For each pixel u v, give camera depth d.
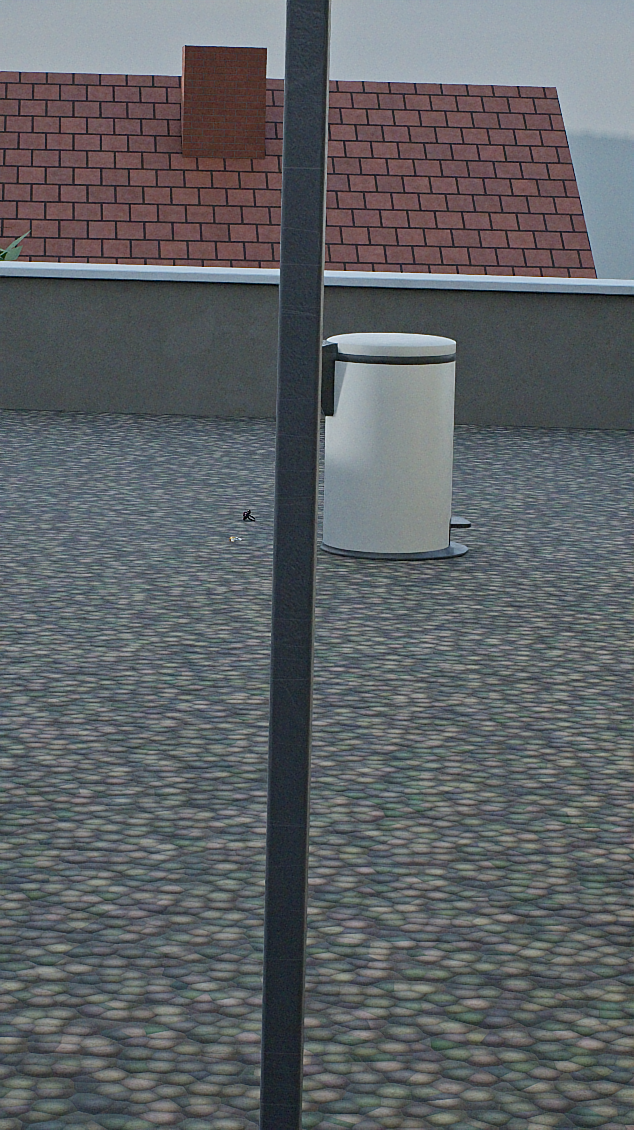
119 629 4.394
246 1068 2.312
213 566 5.081
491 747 3.593
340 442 5.225
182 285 7.887
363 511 5.212
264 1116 0.777
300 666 0.756
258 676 4.035
